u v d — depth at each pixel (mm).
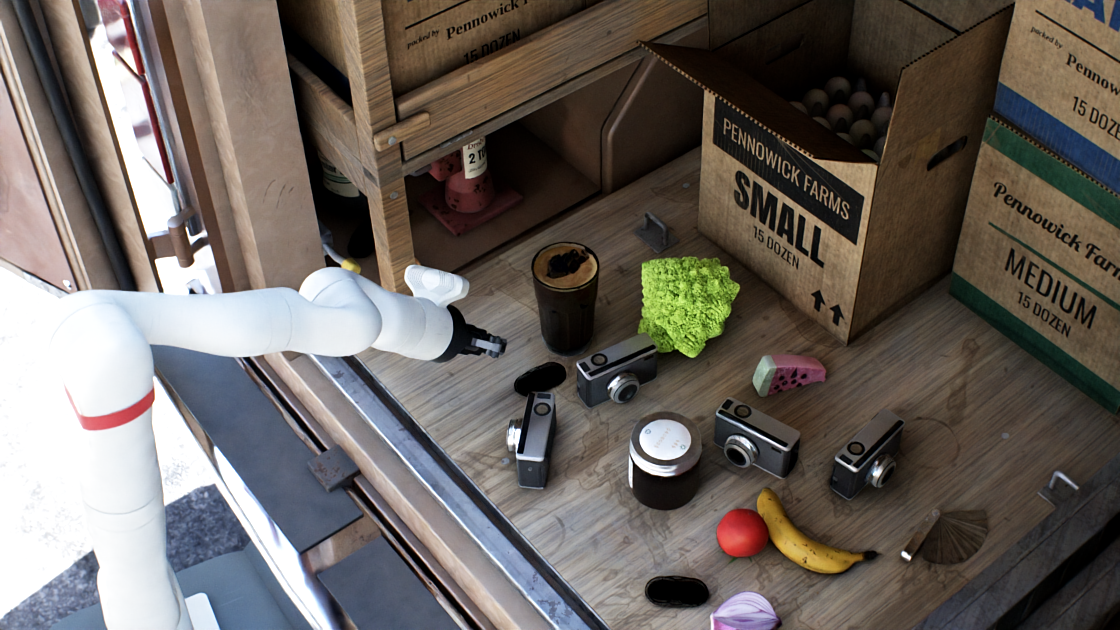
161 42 1760
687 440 1778
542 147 2342
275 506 1933
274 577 1875
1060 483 1824
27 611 2337
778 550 1769
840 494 1824
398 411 1966
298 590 1843
